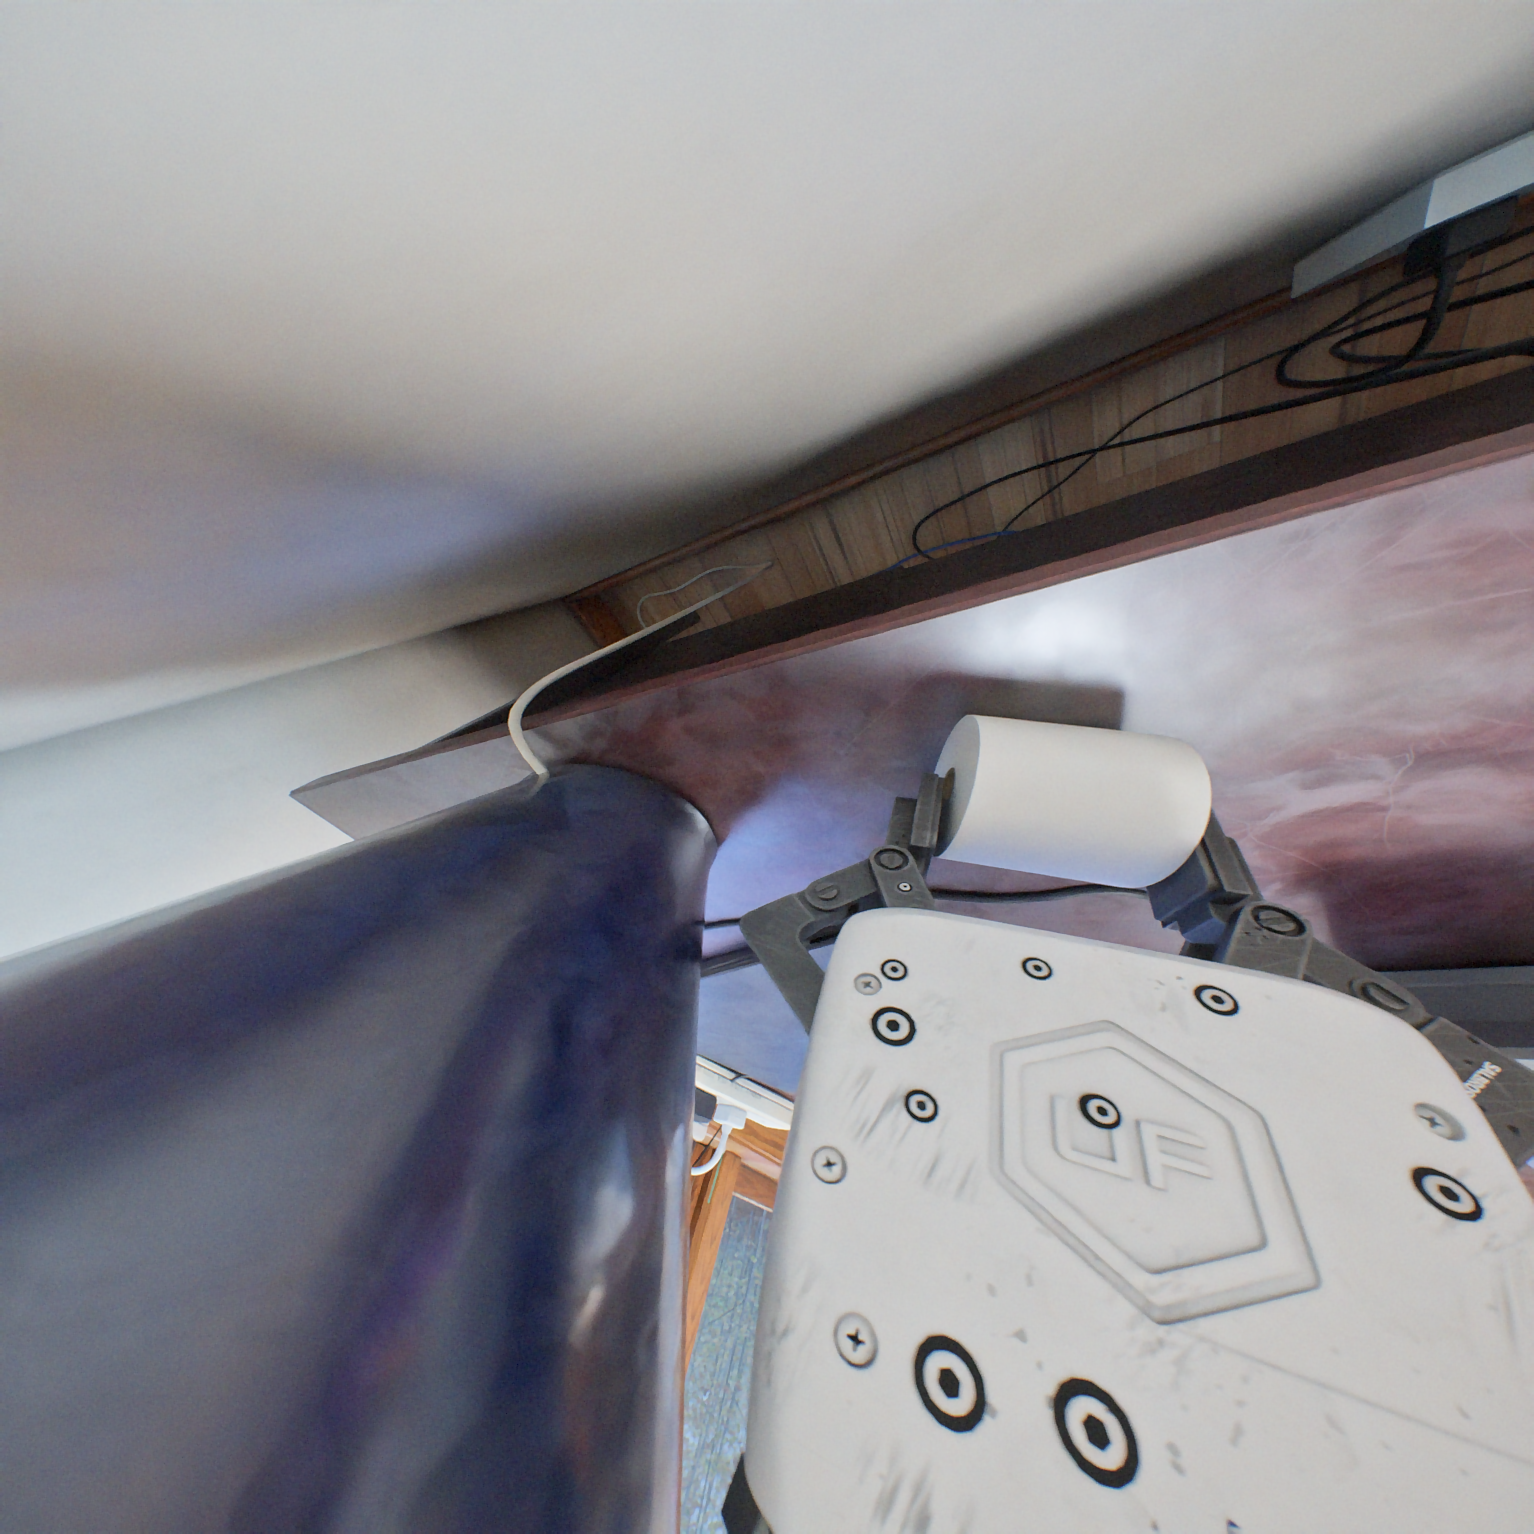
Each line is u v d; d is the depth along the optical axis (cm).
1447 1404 5.2
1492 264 47.4
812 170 8.6
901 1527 5.1
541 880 15.1
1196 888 12.1
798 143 7.9
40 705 24.8
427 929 11.9
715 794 24.2
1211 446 60.8
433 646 63.3
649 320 11.3
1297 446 40.5
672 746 22.5
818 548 79.8
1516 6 12.1
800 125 7.6
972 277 15.9
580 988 12.6
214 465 10.5
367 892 12.6
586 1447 7.3
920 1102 7.9
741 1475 7.4
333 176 5.8
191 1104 7.4
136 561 13.5
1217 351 55.2
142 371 7.5
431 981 10.7
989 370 31.8
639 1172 10.8
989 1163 7.3
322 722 50.3
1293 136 14.6
